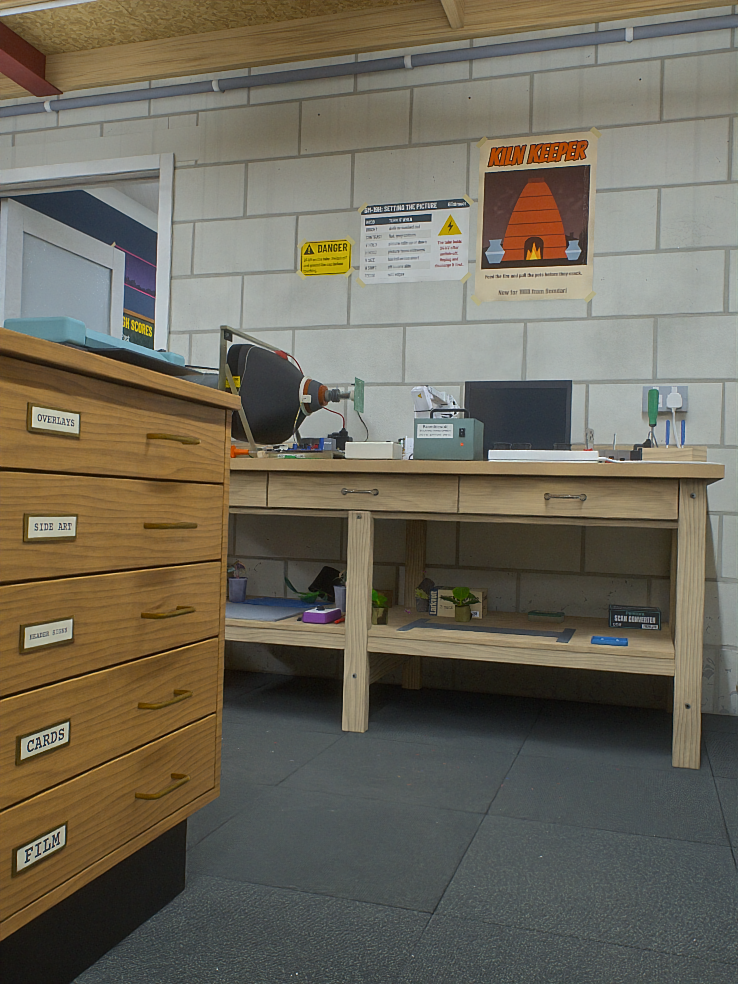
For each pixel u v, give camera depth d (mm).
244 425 2828
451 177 3265
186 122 3598
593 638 2511
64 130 3769
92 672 1164
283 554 3434
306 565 3405
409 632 2571
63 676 1097
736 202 2972
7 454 991
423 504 2541
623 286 3076
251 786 2065
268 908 1448
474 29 3204
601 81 3110
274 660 3436
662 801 2045
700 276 3002
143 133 3653
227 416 1507
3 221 4002
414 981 1238
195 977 1232
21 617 1020
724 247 2982
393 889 1533
